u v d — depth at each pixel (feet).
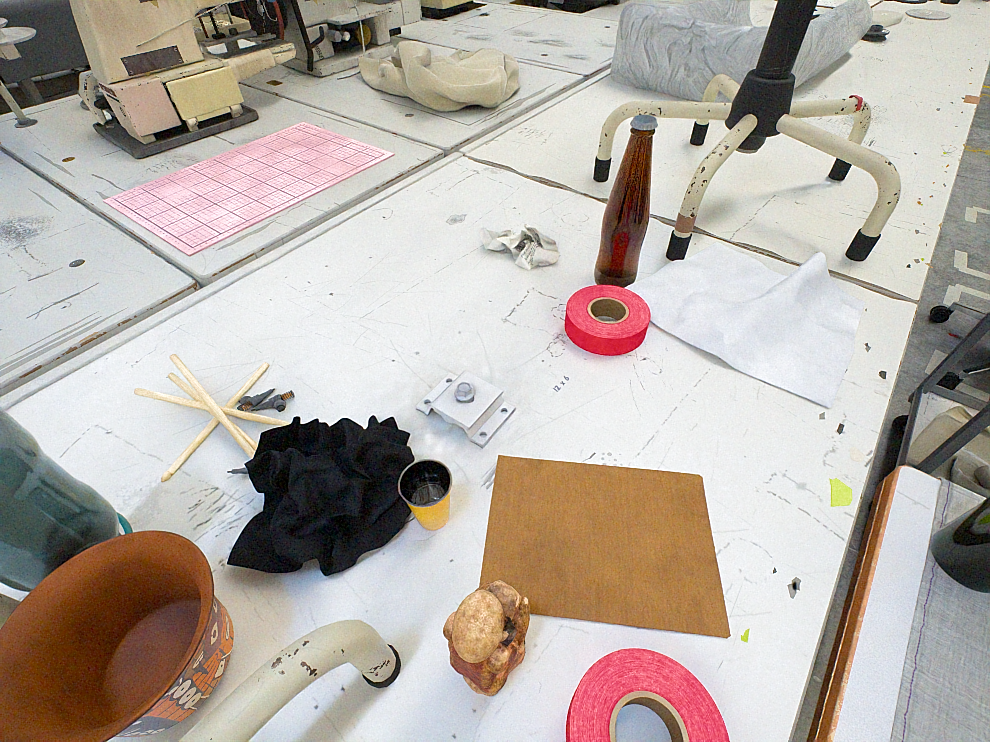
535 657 1.285
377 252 2.577
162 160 3.305
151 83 3.228
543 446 1.732
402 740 1.171
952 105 3.793
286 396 1.869
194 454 1.737
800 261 2.450
